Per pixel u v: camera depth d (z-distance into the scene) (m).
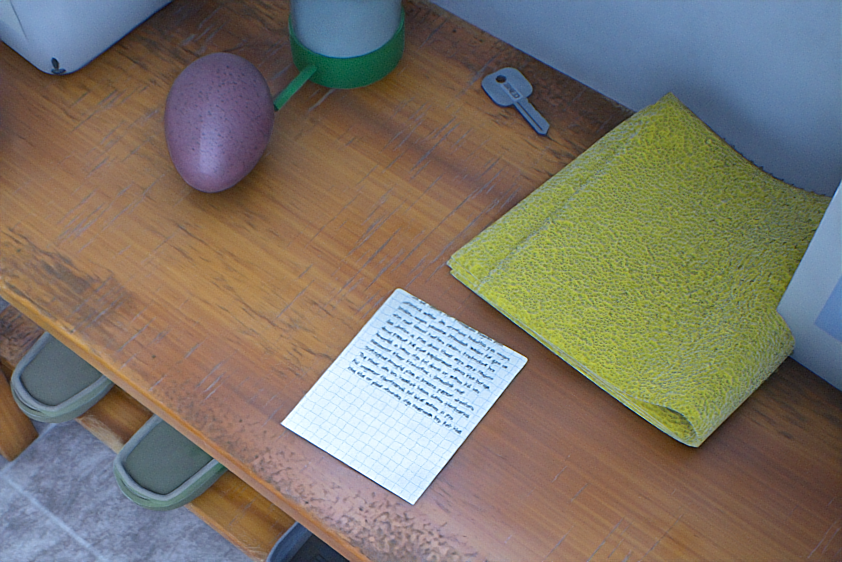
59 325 0.635
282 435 0.595
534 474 0.573
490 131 0.661
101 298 0.639
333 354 0.611
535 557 0.556
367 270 0.631
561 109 0.662
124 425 0.985
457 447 0.581
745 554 0.547
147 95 0.696
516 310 0.599
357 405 0.596
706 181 0.622
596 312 0.595
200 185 0.632
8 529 1.109
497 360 0.599
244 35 0.708
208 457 0.946
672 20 0.640
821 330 0.556
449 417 0.588
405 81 0.681
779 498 0.556
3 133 0.694
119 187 0.669
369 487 0.579
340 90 0.683
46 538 1.101
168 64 0.704
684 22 0.636
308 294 0.628
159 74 0.701
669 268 0.602
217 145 0.617
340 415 0.595
